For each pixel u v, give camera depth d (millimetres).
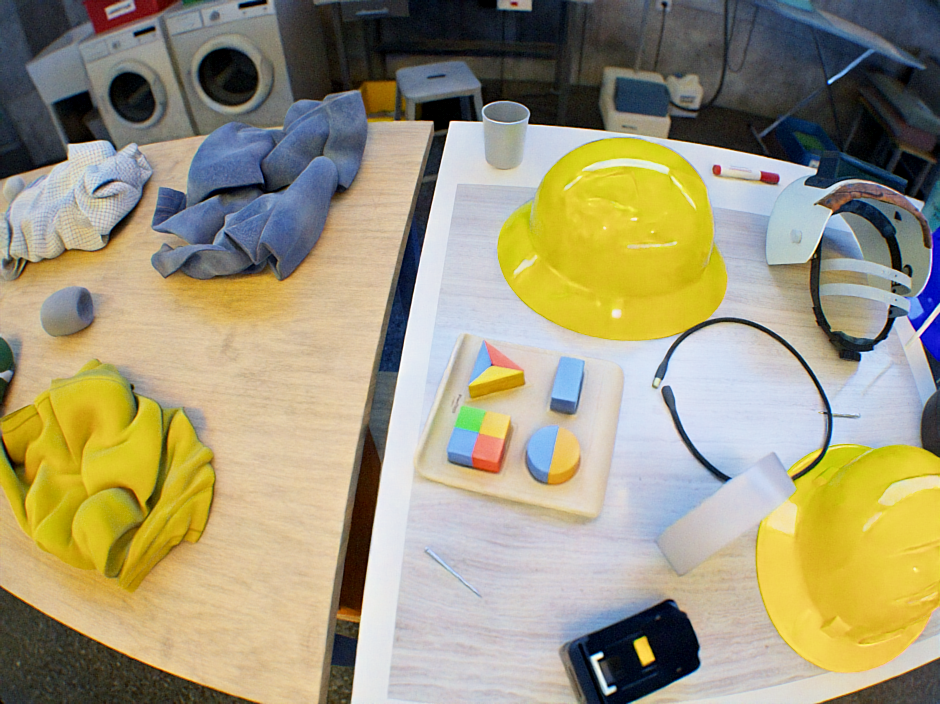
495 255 678
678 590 434
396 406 553
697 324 608
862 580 334
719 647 397
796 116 2612
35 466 439
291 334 607
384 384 1373
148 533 410
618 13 2311
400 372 577
